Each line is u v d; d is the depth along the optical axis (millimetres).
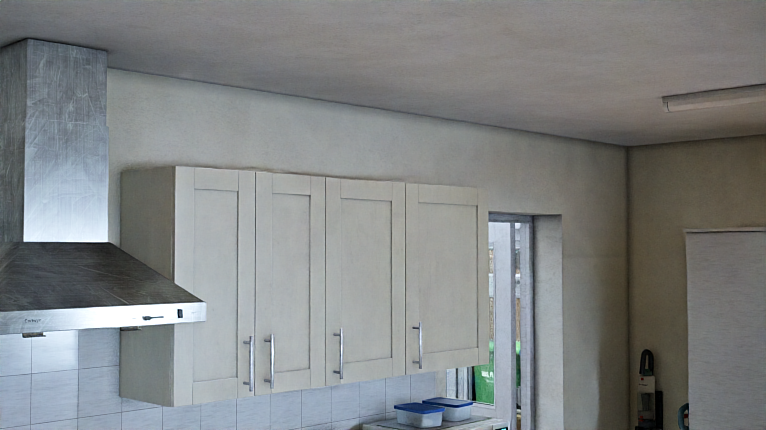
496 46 2685
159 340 2825
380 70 3040
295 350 3109
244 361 2951
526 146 4593
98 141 2699
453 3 2218
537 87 3360
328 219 3221
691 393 4352
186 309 2608
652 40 2611
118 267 2618
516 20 2382
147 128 3091
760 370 4129
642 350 5173
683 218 5024
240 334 2943
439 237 3641
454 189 3702
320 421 3583
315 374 3159
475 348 3767
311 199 3169
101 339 2944
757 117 4125
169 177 2811
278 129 3485
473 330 3772
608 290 5092
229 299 2925
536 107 3829
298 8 2262
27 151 2548
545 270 4853
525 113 3996
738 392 4196
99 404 2933
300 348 3125
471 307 3767
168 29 2474
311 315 3154
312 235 3167
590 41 2622
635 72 3079
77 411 2880
